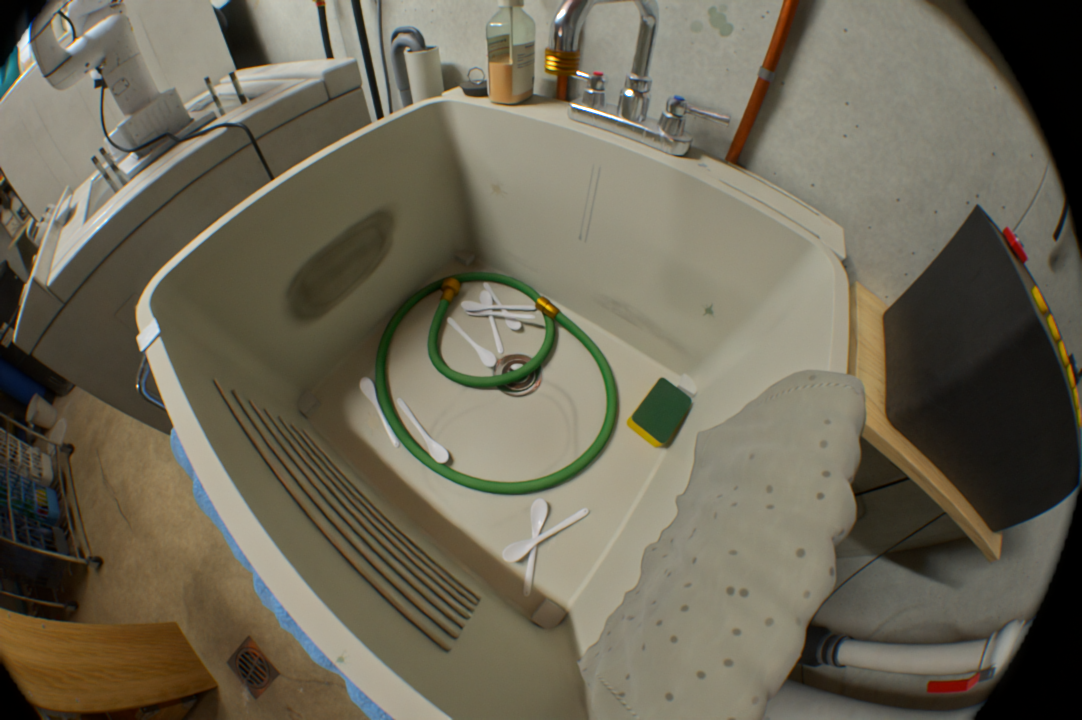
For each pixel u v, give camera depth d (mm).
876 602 492
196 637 680
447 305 600
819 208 311
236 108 383
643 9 217
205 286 309
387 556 251
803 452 159
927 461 203
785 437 182
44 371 922
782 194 311
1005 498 113
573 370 555
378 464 481
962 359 141
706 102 317
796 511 143
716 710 93
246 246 331
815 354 224
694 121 346
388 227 502
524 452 490
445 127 460
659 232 392
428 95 487
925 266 237
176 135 359
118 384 361
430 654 158
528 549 412
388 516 372
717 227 336
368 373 557
